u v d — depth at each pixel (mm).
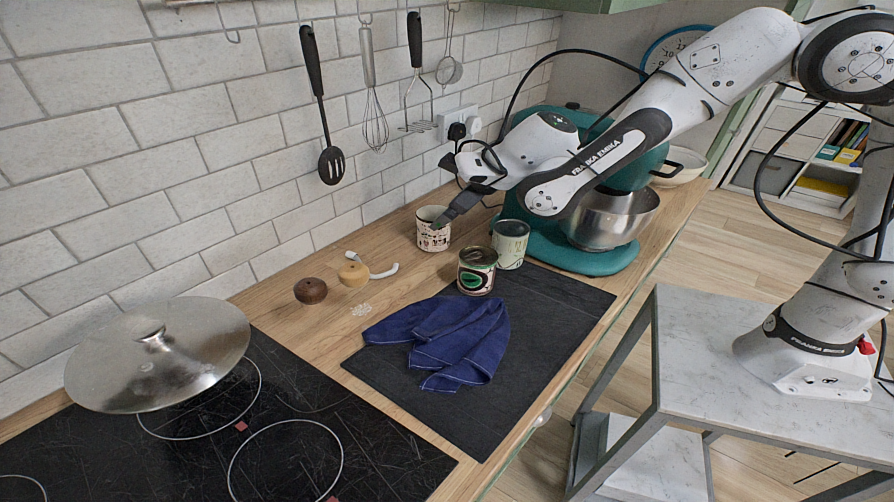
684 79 546
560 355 762
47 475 569
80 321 656
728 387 754
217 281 822
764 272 2314
